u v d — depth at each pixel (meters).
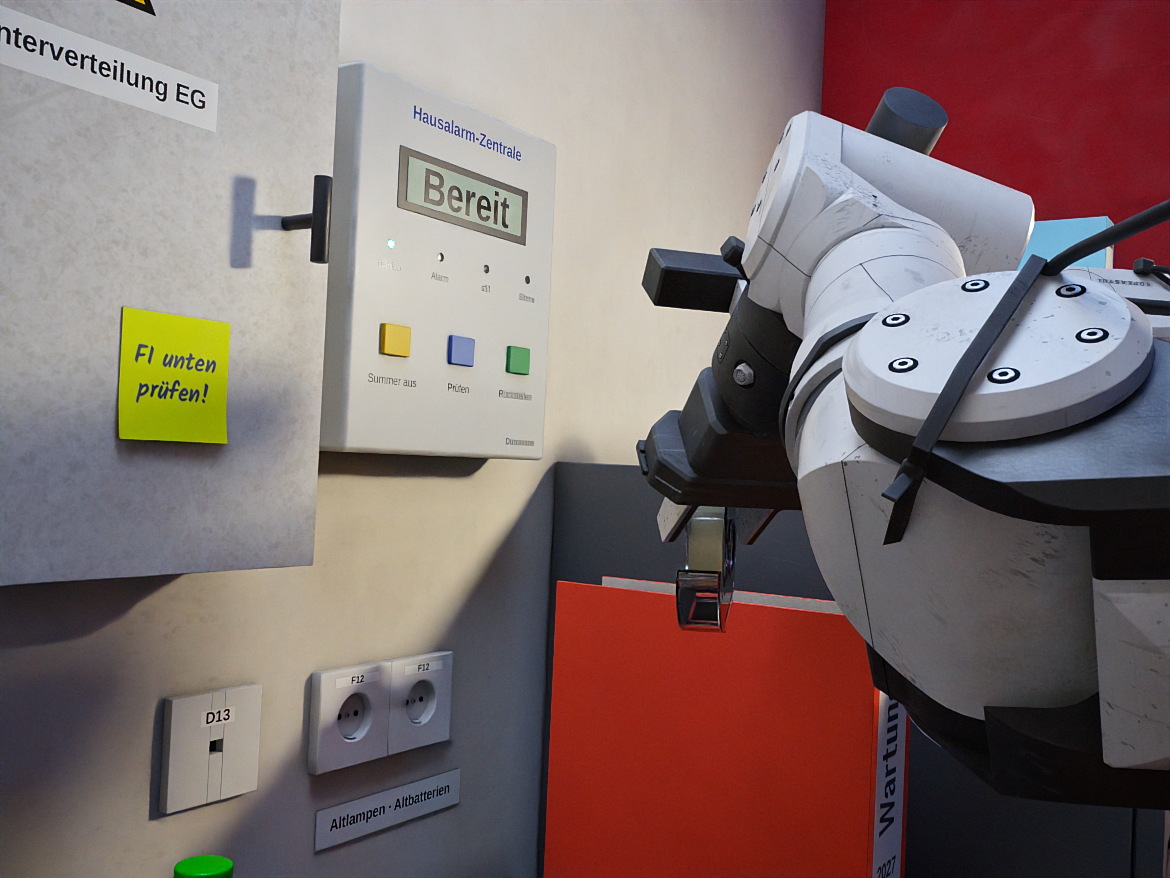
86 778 0.764
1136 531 0.253
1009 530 0.289
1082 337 0.285
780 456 0.649
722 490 0.662
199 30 0.702
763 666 0.869
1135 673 0.263
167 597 0.812
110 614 0.775
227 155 0.721
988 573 0.298
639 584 1.018
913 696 0.349
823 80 1.766
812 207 0.472
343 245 0.874
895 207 0.468
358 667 0.959
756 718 0.871
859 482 0.316
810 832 0.842
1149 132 1.508
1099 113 1.543
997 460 0.269
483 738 1.115
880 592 0.334
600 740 0.950
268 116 0.748
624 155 1.299
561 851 0.968
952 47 1.657
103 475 0.656
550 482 1.196
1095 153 1.544
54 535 0.632
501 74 1.110
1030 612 0.301
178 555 0.699
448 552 1.064
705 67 1.453
